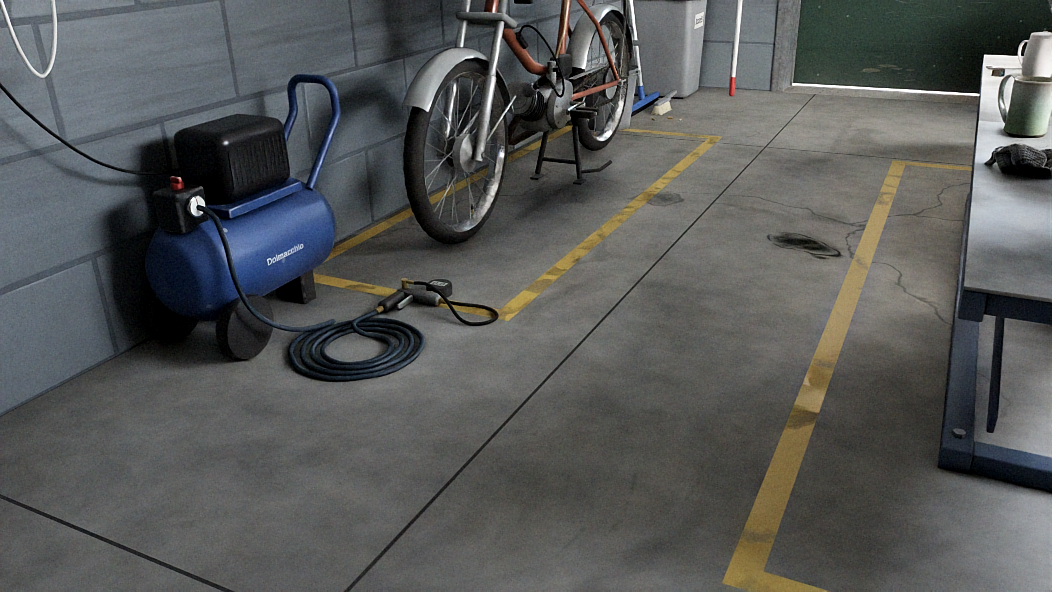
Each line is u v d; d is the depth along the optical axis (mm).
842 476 1493
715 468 1524
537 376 1843
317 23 2401
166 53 1967
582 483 1494
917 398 1722
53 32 1609
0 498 1497
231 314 1869
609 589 1258
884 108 4170
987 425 1528
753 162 3347
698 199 2938
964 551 1313
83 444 1646
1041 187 1510
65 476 1552
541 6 3615
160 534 1398
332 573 1304
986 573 1269
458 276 2365
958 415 1579
